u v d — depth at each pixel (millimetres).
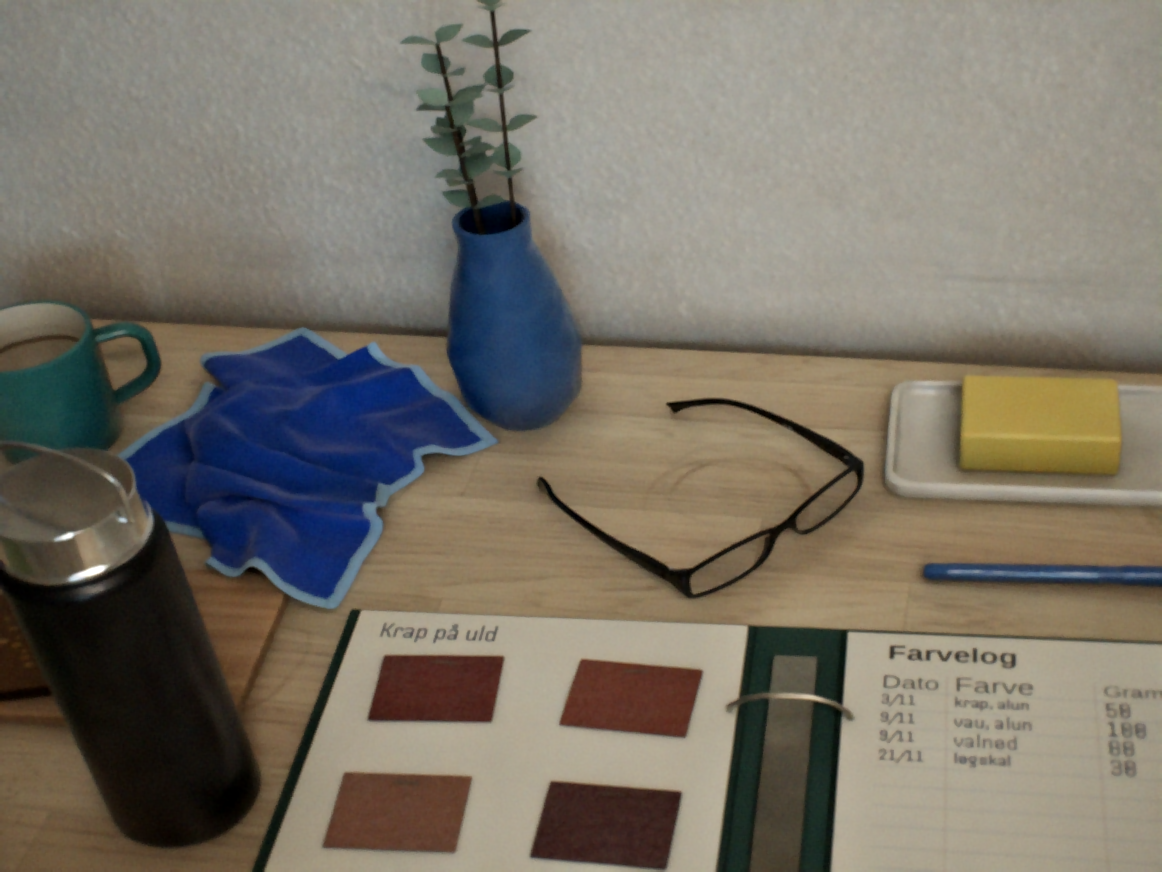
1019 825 853
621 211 1150
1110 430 1033
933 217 1103
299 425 1139
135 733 835
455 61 1100
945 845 848
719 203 1130
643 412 1147
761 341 1198
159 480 1133
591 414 1150
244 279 1259
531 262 1069
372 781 909
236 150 1183
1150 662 927
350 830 885
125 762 849
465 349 1095
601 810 880
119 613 788
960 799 869
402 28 1093
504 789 898
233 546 1072
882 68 1042
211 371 1201
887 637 959
